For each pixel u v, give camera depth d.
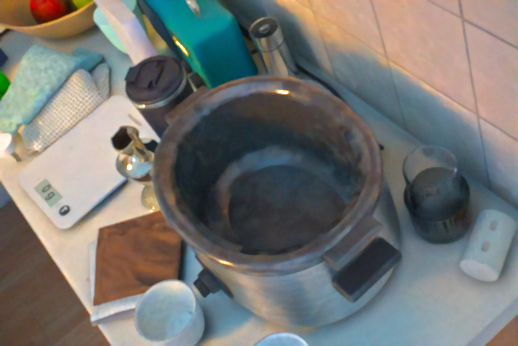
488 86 0.825
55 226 1.190
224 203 1.049
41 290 2.302
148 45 1.187
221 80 1.197
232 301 1.014
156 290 0.985
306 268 0.830
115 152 1.226
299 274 0.841
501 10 0.713
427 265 0.964
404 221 1.013
